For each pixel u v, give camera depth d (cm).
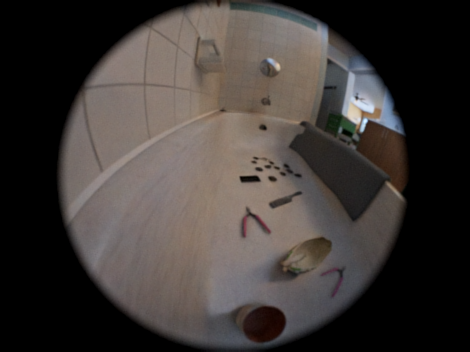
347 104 169.4
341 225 33.5
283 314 10.2
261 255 27.3
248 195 47.0
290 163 76.2
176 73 19.9
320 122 284.4
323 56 51.6
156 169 12.7
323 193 49.5
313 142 63.4
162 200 13.4
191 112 35.8
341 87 170.0
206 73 38.7
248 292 18.9
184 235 18.9
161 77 15.6
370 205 24.0
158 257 10.6
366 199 25.3
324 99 248.5
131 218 7.9
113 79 6.4
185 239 19.0
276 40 51.6
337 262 22.4
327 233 32.3
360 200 28.1
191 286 15.7
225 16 33.4
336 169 43.6
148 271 8.1
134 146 14.3
